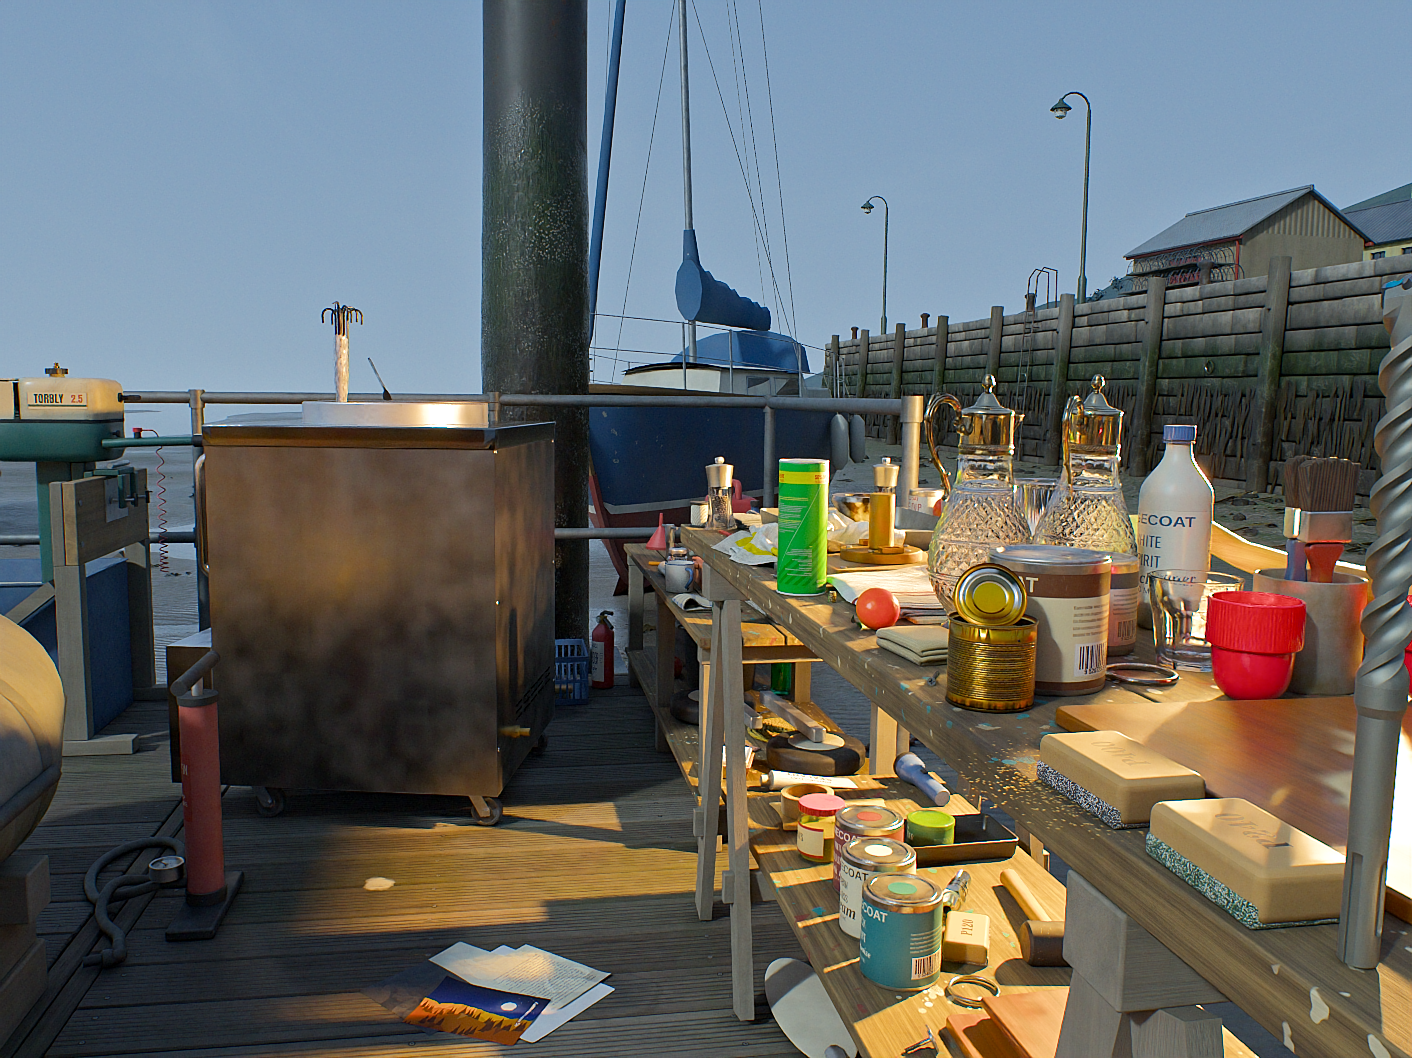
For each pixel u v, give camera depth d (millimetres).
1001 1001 1399
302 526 2658
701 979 2052
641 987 2021
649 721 3686
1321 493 1009
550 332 4227
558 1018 1913
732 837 1938
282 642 2693
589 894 2401
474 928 2237
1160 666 1114
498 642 2680
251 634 2697
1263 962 534
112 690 3604
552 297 4216
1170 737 831
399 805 2905
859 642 1211
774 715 3281
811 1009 1913
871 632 1264
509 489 2762
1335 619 997
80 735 3246
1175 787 687
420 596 2656
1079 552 1059
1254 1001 540
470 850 2622
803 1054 1818
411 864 2540
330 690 2697
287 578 2675
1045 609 989
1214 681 1007
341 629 2679
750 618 2765
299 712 2709
